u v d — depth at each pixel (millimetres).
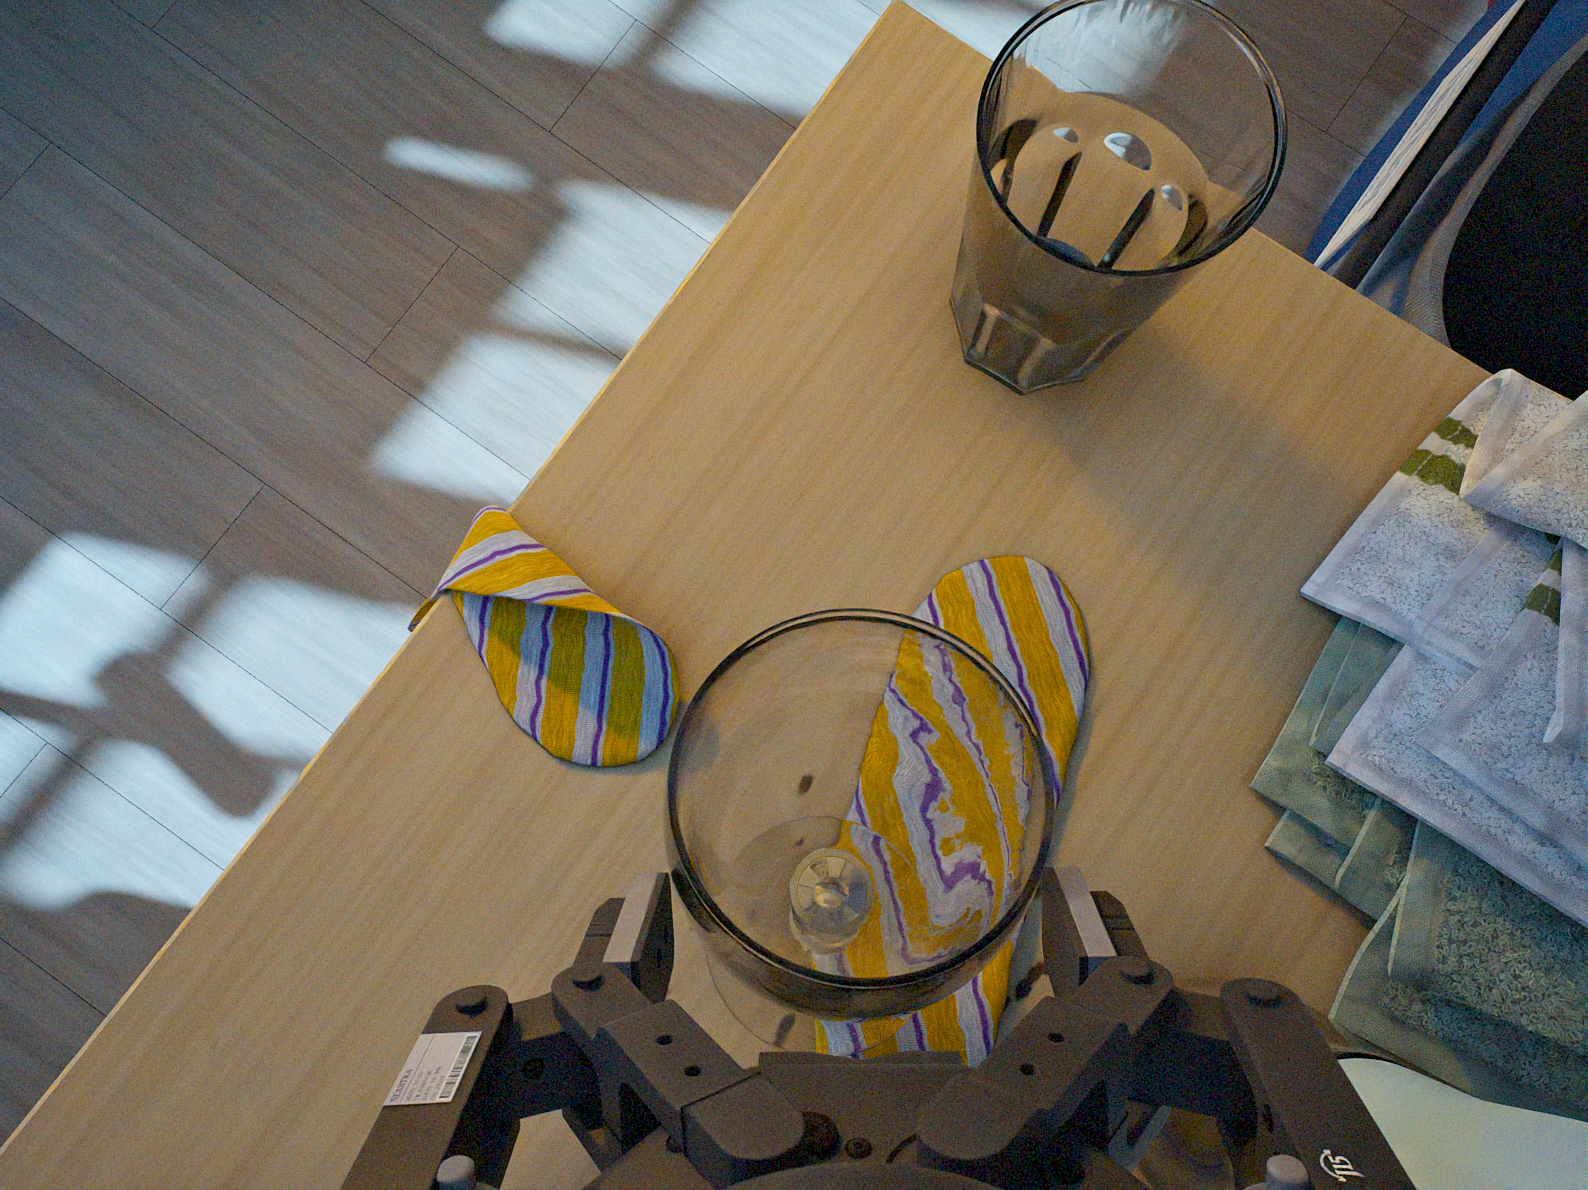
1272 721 431
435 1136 166
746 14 1467
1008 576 437
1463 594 408
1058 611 435
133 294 1402
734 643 434
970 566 438
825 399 450
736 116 1446
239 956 415
